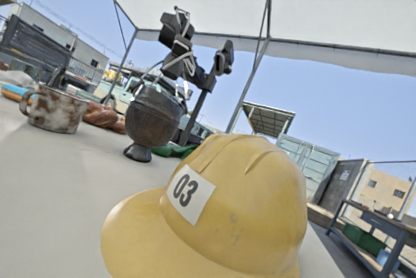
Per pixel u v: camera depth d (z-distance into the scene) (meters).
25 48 1.501
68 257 0.095
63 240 0.103
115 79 3.067
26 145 0.197
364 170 4.083
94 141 0.331
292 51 1.814
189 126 0.945
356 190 4.037
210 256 0.125
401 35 1.262
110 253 0.108
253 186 0.138
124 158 0.311
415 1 1.039
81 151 0.254
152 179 0.271
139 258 0.110
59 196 0.140
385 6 1.147
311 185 5.886
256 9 1.674
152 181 0.263
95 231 0.122
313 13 1.442
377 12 1.203
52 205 0.127
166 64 0.430
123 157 0.314
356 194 4.130
